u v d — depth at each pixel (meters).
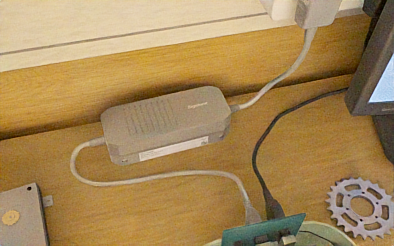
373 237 0.390
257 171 0.416
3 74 0.417
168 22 0.408
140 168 0.439
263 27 0.448
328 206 0.415
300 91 0.518
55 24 0.375
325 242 0.385
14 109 0.458
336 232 0.369
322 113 0.495
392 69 0.381
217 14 0.417
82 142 0.460
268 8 0.385
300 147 0.461
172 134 0.424
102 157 0.447
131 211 0.407
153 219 0.402
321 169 0.443
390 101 0.418
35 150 0.452
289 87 0.522
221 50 0.474
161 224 0.398
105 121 0.429
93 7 0.373
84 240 0.387
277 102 0.505
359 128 0.481
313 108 0.500
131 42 0.415
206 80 0.506
